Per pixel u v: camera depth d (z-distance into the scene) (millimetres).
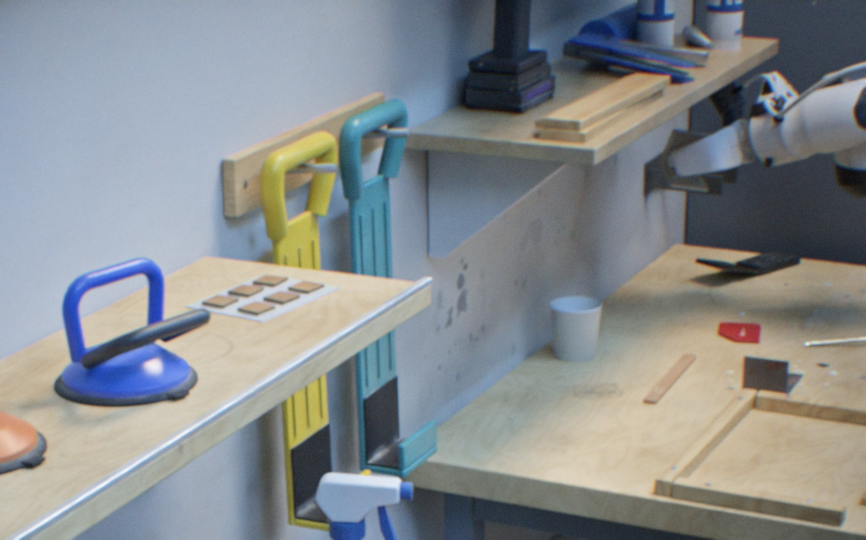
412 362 2520
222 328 1824
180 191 1981
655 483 2378
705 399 2667
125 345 1612
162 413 1631
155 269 1694
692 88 2552
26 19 1718
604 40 2670
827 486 2386
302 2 2126
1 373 1736
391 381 2365
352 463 2420
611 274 3102
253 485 2214
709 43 2737
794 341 2868
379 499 1972
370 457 2347
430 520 2653
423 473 2520
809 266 3198
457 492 2506
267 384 1675
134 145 1896
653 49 2669
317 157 2132
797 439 2526
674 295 3082
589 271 3015
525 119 2418
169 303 1899
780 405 2607
